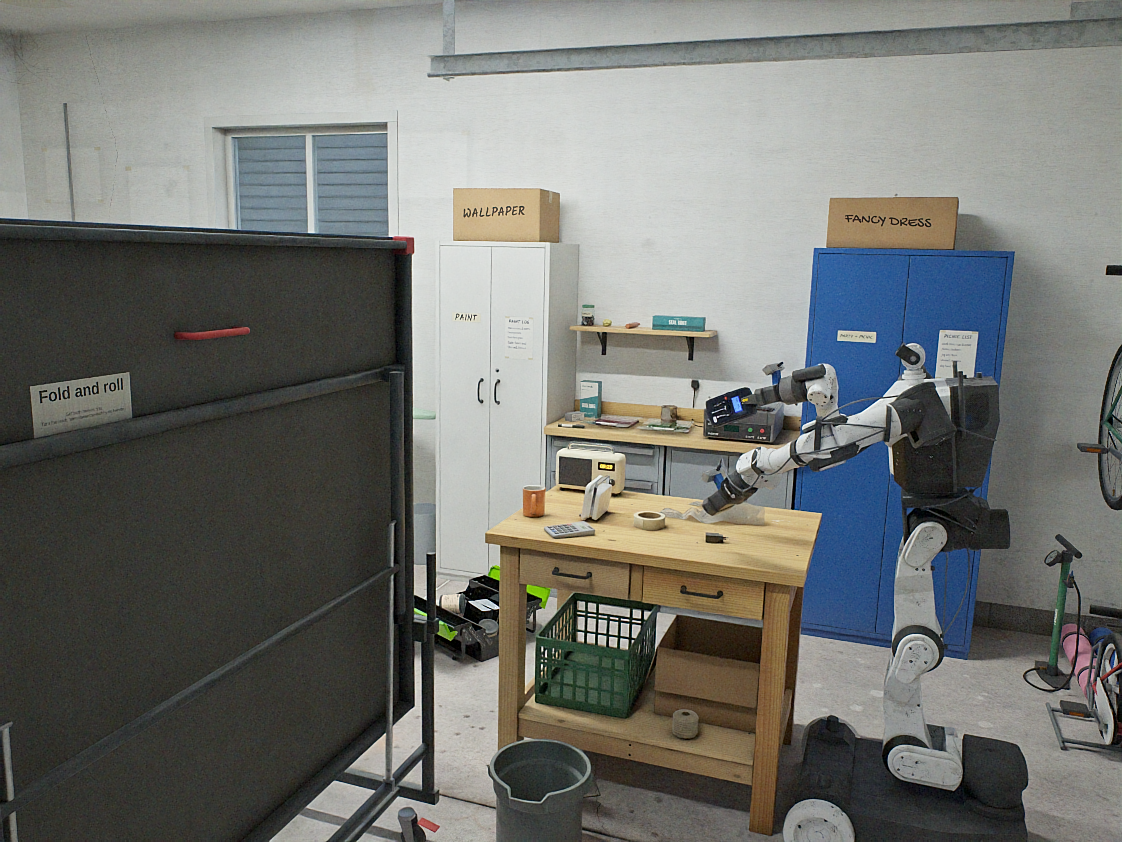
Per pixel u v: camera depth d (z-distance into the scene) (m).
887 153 4.271
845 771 2.835
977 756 2.677
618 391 4.913
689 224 4.637
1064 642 4.146
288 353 2.033
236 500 1.908
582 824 2.855
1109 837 2.850
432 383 5.289
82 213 5.959
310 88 5.242
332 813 2.881
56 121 5.907
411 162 5.103
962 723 3.535
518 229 4.523
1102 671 3.549
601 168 4.743
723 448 4.261
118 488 1.607
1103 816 2.958
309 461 2.143
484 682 3.781
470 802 2.963
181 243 1.700
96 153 5.840
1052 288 4.131
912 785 2.807
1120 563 4.223
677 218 4.653
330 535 2.253
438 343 4.727
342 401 2.253
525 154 4.870
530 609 4.125
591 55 2.327
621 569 2.830
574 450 3.476
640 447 4.435
